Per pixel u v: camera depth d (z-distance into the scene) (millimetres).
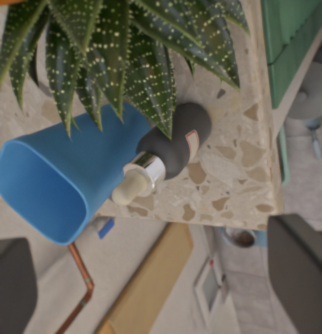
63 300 731
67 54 134
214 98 222
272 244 86
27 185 226
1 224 608
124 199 162
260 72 207
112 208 332
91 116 161
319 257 64
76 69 137
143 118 248
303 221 79
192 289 1281
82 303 701
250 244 1349
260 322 1613
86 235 745
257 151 227
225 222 273
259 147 225
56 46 134
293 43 348
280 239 80
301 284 70
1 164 198
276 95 283
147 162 175
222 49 128
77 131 201
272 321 1570
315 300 64
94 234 814
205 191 266
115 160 207
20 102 160
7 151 191
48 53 135
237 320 1687
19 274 82
